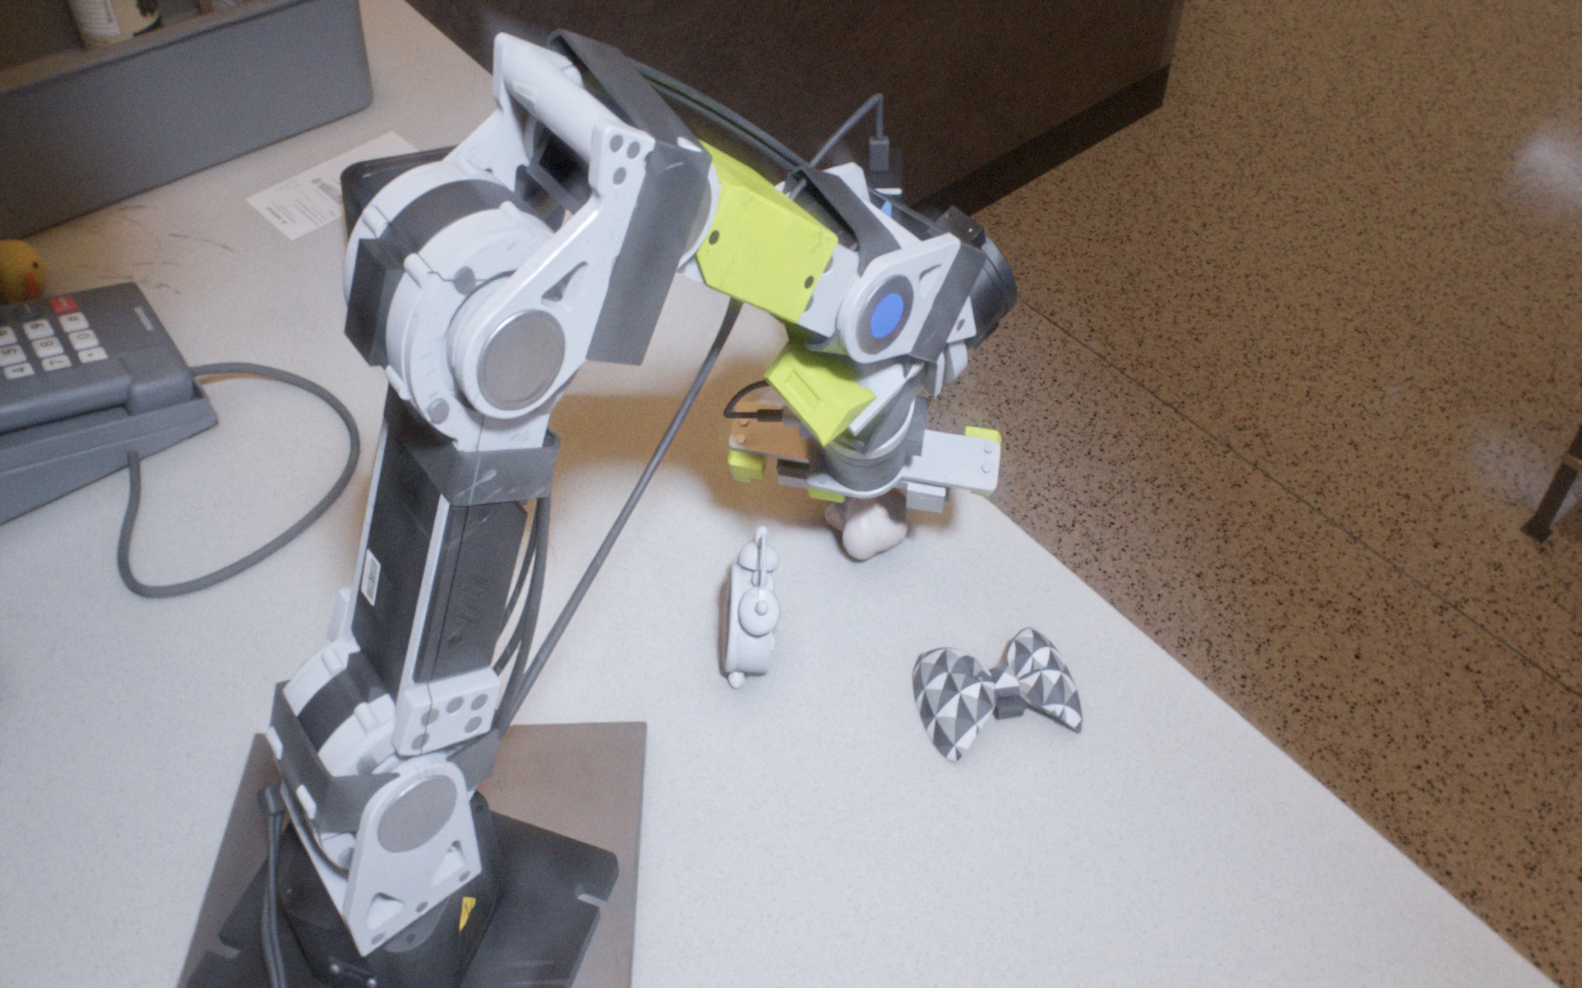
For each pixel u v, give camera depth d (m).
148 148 1.089
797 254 0.539
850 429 0.631
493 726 0.578
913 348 0.619
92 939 0.658
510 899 0.654
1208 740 0.748
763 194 0.519
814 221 0.551
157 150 1.095
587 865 0.667
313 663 0.551
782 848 0.696
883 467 0.714
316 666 0.548
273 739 0.547
